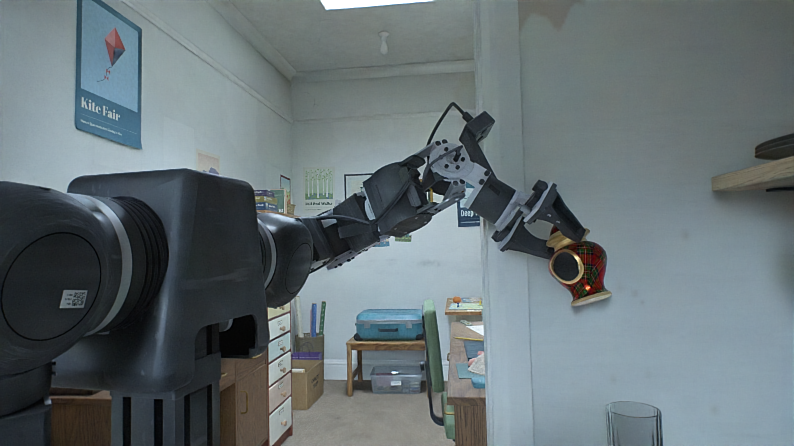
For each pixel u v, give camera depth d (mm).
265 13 3438
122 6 2295
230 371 2305
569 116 811
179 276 364
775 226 765
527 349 787
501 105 808
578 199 803
